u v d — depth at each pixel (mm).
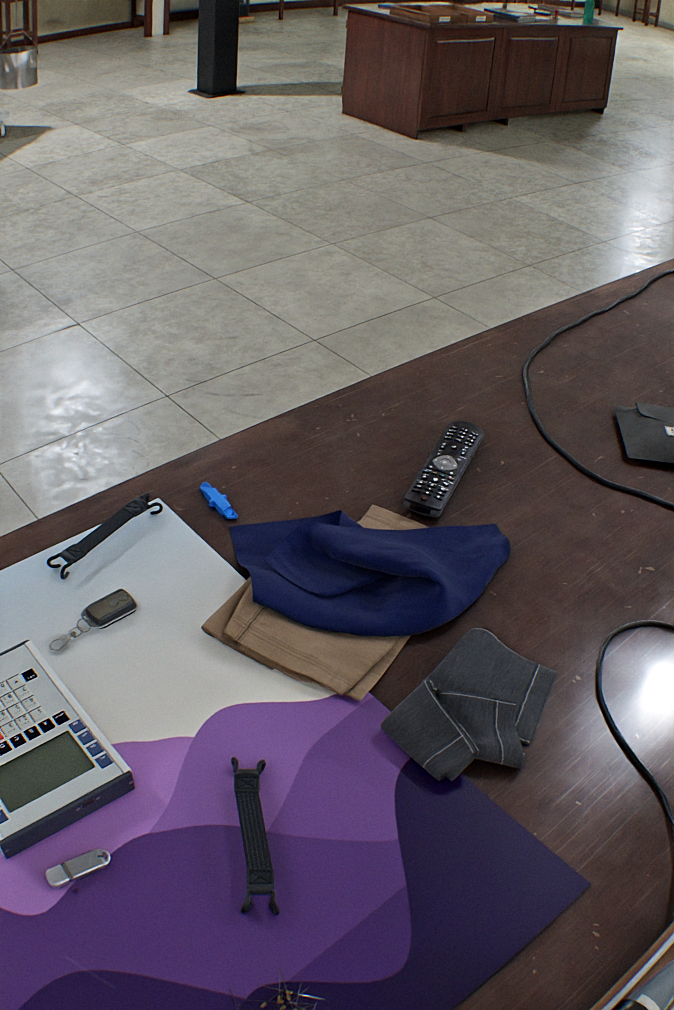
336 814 774
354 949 671
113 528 1016
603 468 1197
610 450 1231
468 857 745
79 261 3598
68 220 3938
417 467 1169
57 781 749
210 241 3794
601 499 1145
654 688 906
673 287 1683
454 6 5156
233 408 2829
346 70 5319
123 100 5619
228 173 4482
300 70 6470
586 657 936
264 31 7801
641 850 753
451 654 905
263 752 820
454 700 854
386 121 5264
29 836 709
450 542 1058
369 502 1110
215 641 921
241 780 776
